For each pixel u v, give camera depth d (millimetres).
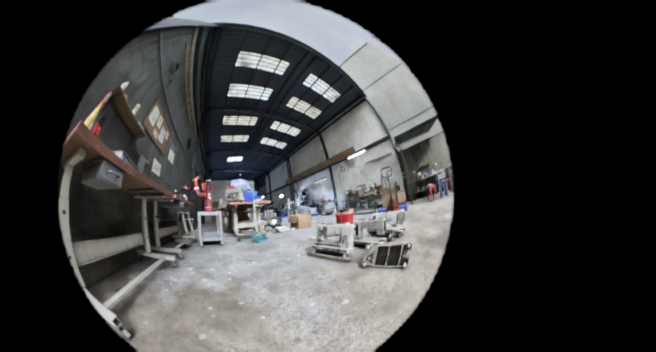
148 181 555
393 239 533
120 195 588
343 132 5421
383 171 3247
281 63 2765
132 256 599
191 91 2095
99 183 147
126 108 309
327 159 7014
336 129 5905
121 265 359
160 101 967
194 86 2047
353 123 4477
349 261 675
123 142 524
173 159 2198
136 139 751
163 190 810
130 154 703
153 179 1362
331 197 7013
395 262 237
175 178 2438
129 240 508
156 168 1435
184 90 1677
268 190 17111
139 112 610
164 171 1775
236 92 4511
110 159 175
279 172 13975
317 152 8037
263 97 5150
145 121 805
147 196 855
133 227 771
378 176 3598
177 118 1917
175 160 2339
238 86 4135
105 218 325
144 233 765
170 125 1664
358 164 4822
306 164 9410
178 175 2660
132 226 754
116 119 286
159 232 1158
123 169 284
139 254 685
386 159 2941
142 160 920
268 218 6486
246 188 3132
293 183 11368
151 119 929
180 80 1227
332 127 6189
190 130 3296
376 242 639
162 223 1624
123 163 277
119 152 271
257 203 2444
